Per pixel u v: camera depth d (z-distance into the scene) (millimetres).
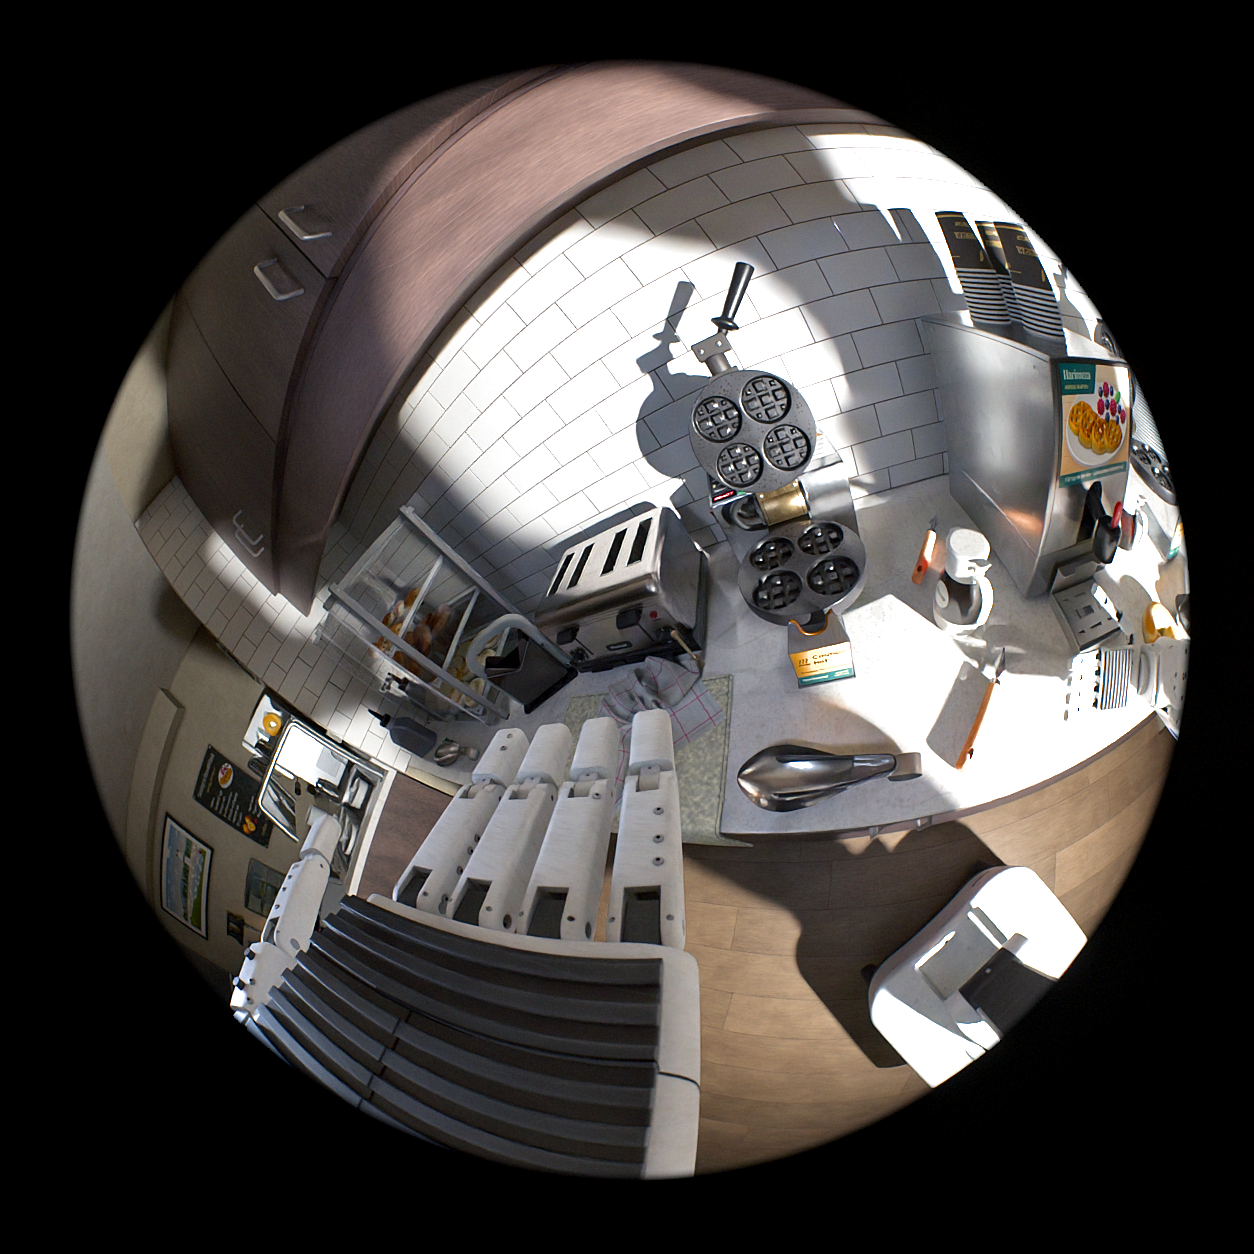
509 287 410
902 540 497
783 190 179
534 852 76
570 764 638
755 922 800
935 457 480
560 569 770
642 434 644
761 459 457
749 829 383
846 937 590
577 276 393
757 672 539
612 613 601
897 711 355
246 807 1274
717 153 140
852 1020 330
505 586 1135
